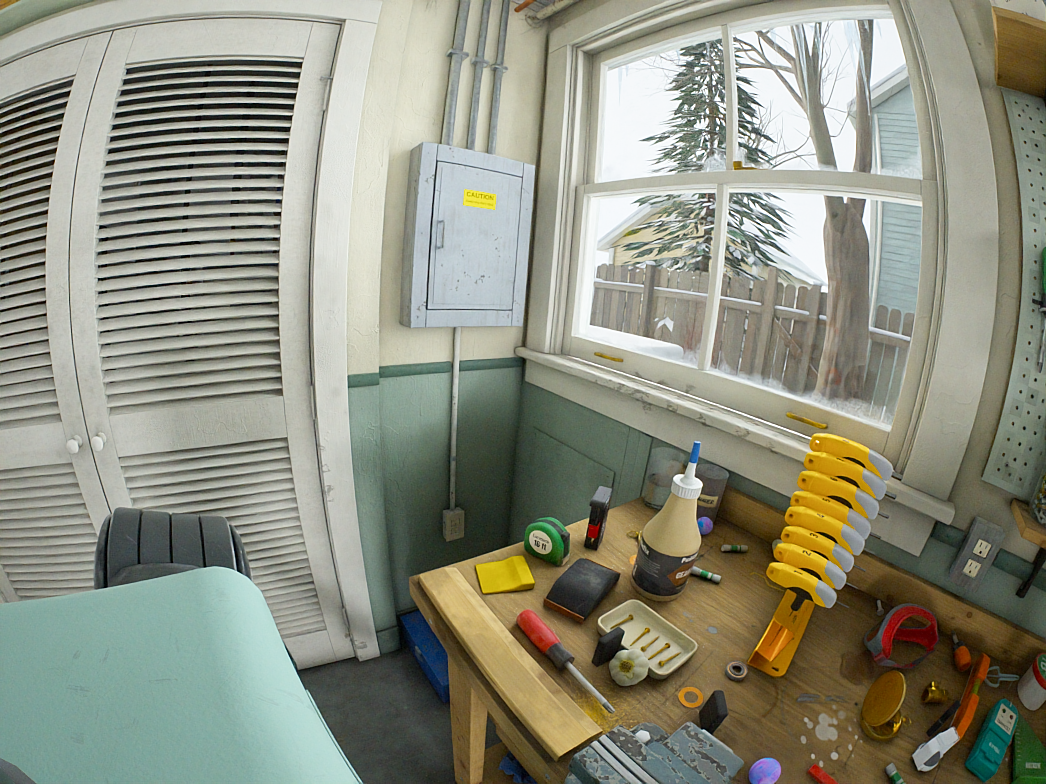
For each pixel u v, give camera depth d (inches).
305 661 44.86
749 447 29.02
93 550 26.10
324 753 2.91
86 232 20.54
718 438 31.44
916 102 14.11
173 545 6.77
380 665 49.18
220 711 2.72
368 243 37.00
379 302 42.09
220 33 20.98
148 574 5.40
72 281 20.87
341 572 44.07
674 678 16.25
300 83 27.78
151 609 3.65
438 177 37.77
